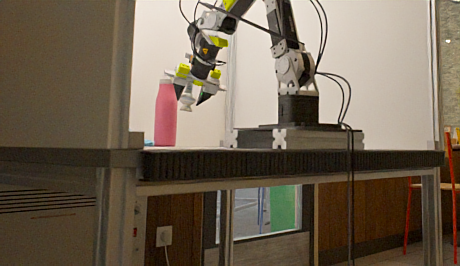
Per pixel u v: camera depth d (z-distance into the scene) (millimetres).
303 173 1065
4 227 1883
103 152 793
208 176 882
